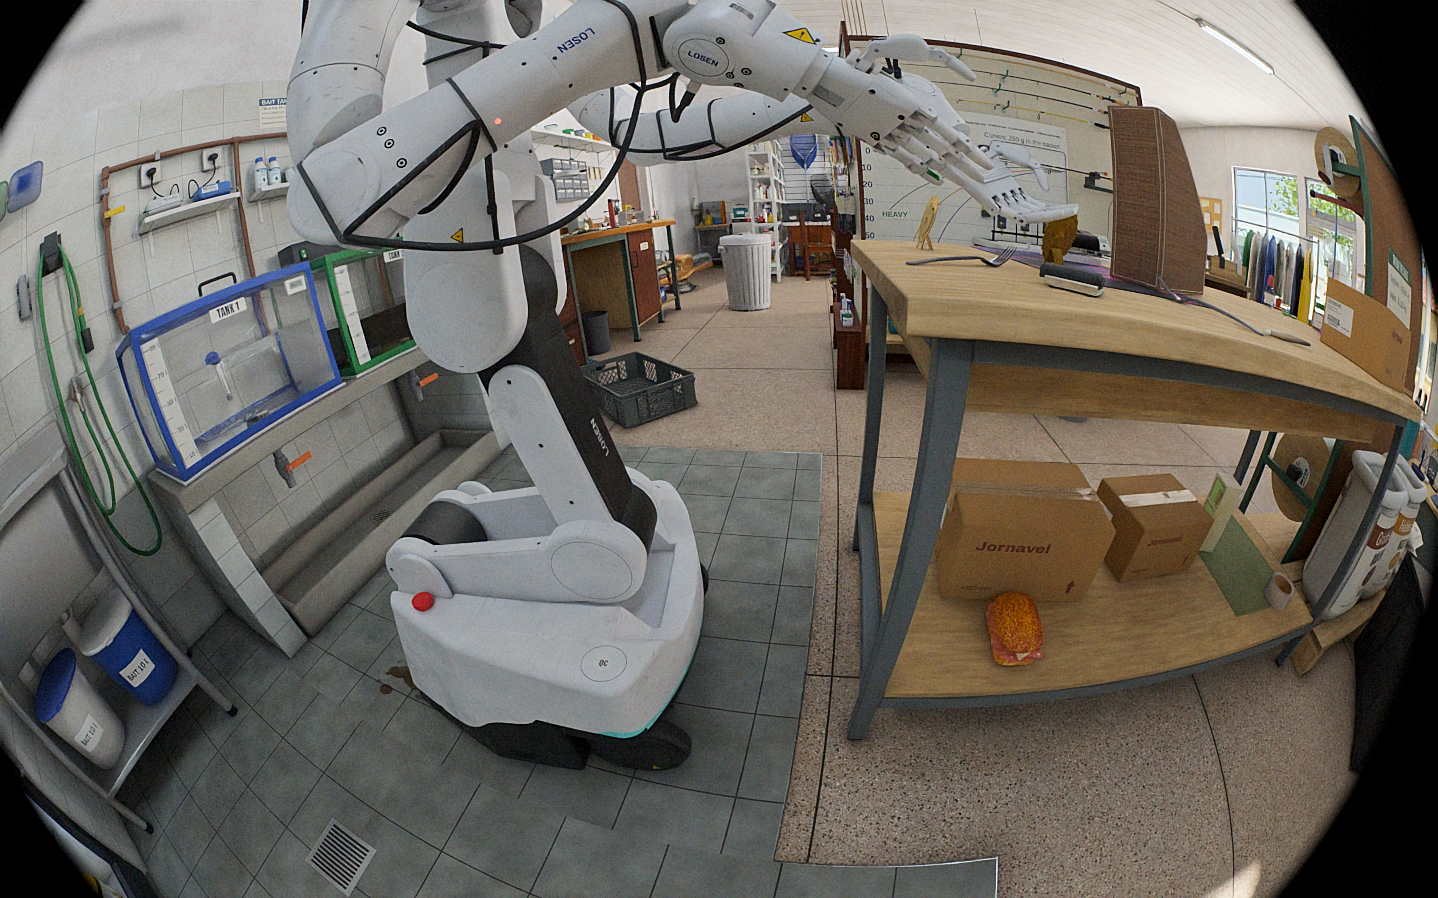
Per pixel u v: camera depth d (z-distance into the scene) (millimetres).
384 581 1292
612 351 3357
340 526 1490
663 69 325
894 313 415
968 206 2058
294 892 342
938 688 653
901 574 532
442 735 812
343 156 238
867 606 871
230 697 773
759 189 5306
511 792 701
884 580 909
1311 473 515
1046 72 1481
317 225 249
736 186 7015
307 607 1040
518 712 650
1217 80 1389
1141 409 436
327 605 1115
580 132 3181
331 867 442
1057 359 361
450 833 595
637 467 1823
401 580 723
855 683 890
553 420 600
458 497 869
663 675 653
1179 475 1260
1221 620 513
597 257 3267
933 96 403
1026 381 477
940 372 404
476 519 863
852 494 1525
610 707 575
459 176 302
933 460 449
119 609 492
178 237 827
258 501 1309
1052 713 683
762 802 671
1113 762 513
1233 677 491
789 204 5580
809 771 720
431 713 864
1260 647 401
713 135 542
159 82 439
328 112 221
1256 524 799
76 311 471
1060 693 581
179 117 617
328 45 191
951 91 1759
